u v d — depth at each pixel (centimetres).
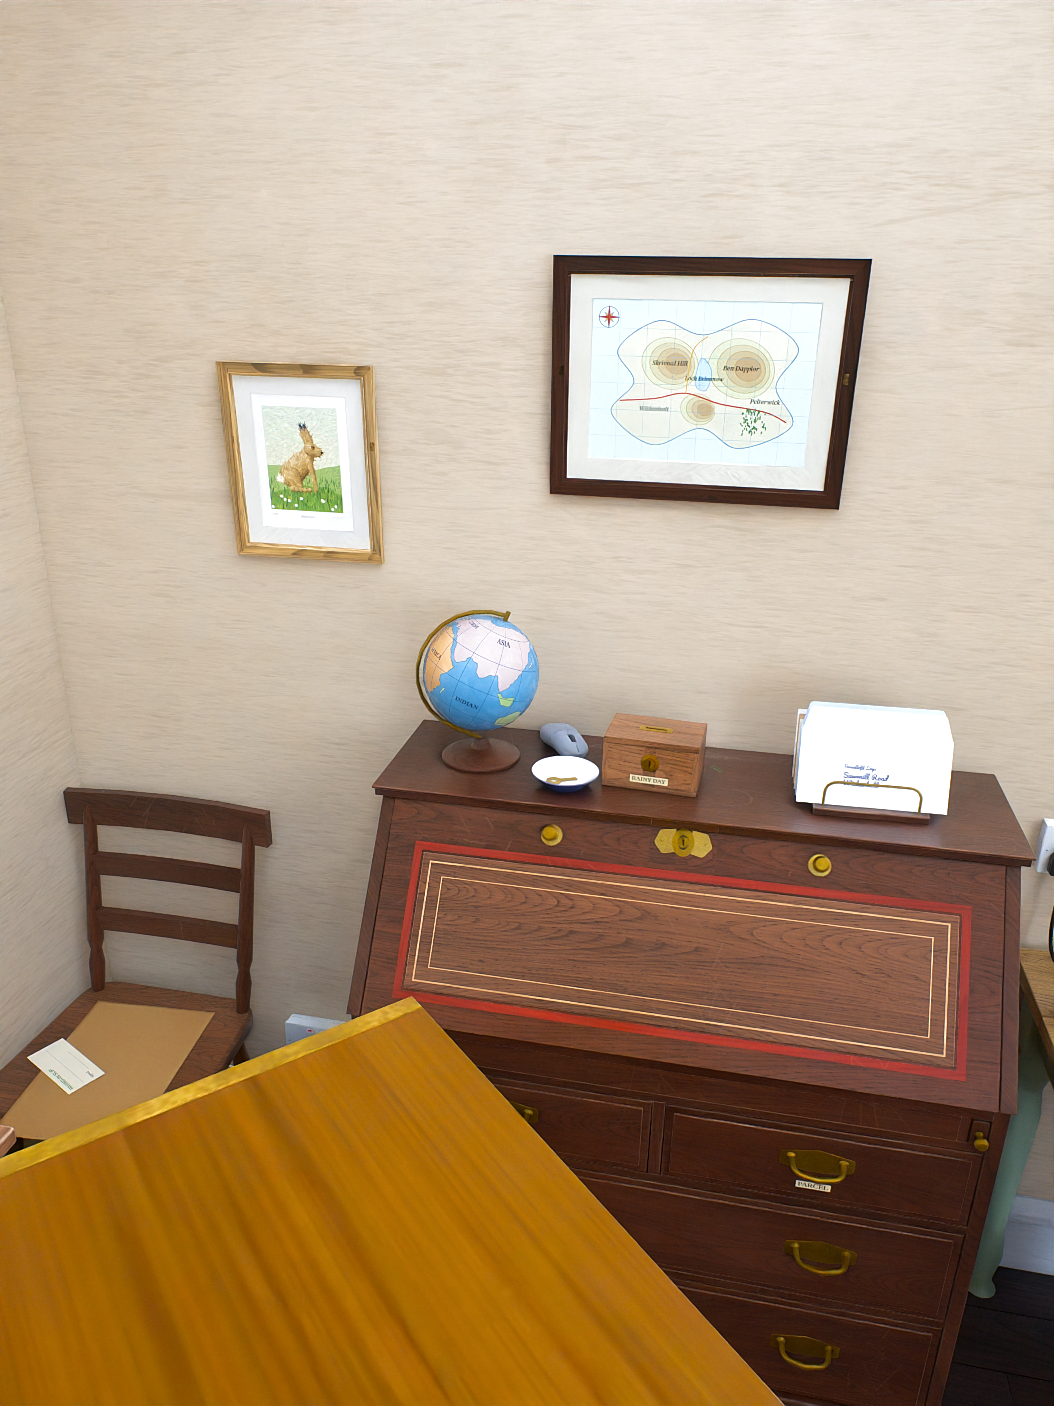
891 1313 159.6
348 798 201.0
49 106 164.9
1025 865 146.4
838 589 167.6
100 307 175.2
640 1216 162.1
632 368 160.2
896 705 172.6
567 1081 155.8
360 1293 64.8
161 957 225.5
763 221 150.6
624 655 179.0
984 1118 143.3
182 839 212.7
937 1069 142.6
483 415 168.9
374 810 200.8
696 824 154.4
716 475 164.1
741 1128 152.0
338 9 151.7
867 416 157.3
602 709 183.5
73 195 169.3
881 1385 164.9
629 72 147.2
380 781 164.2
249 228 165.6
